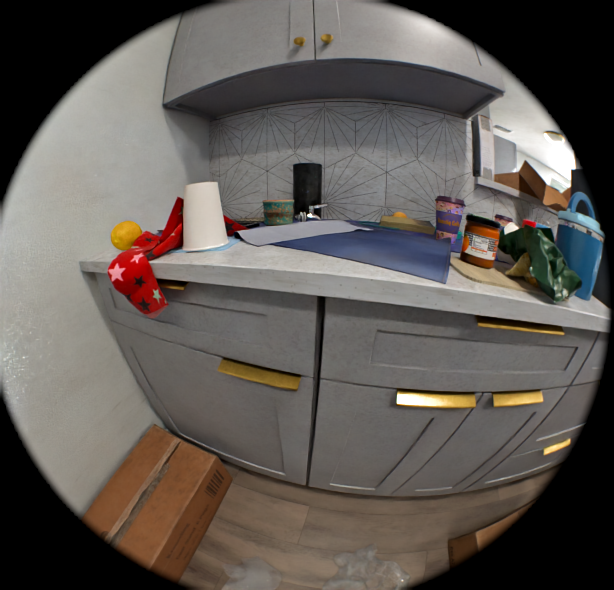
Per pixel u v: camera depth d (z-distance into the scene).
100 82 0.221
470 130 0.514
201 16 0.264
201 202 0.317
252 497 0.632
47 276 0.304
